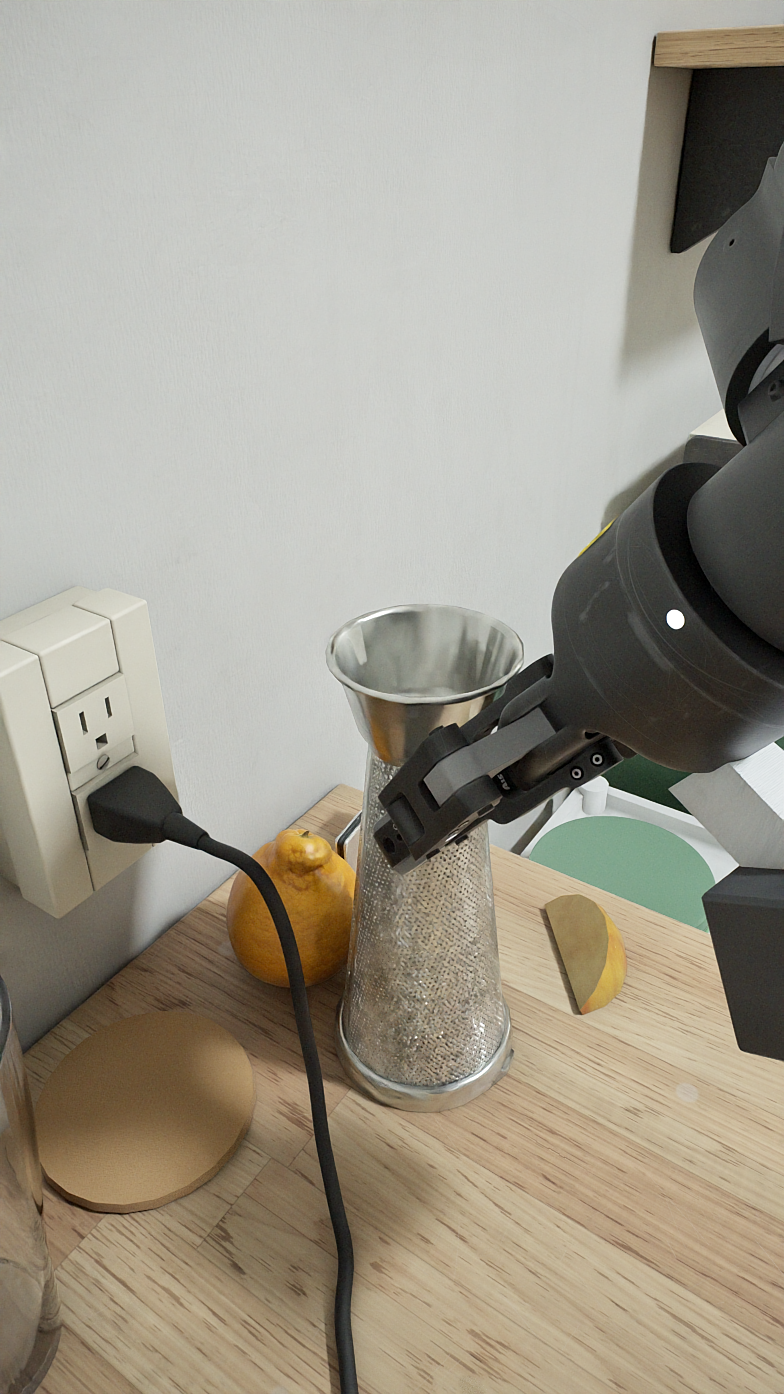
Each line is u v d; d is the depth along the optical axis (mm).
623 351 826
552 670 291
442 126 520
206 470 443
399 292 530
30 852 375
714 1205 377
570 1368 329
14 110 320
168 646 455
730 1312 344
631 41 677
